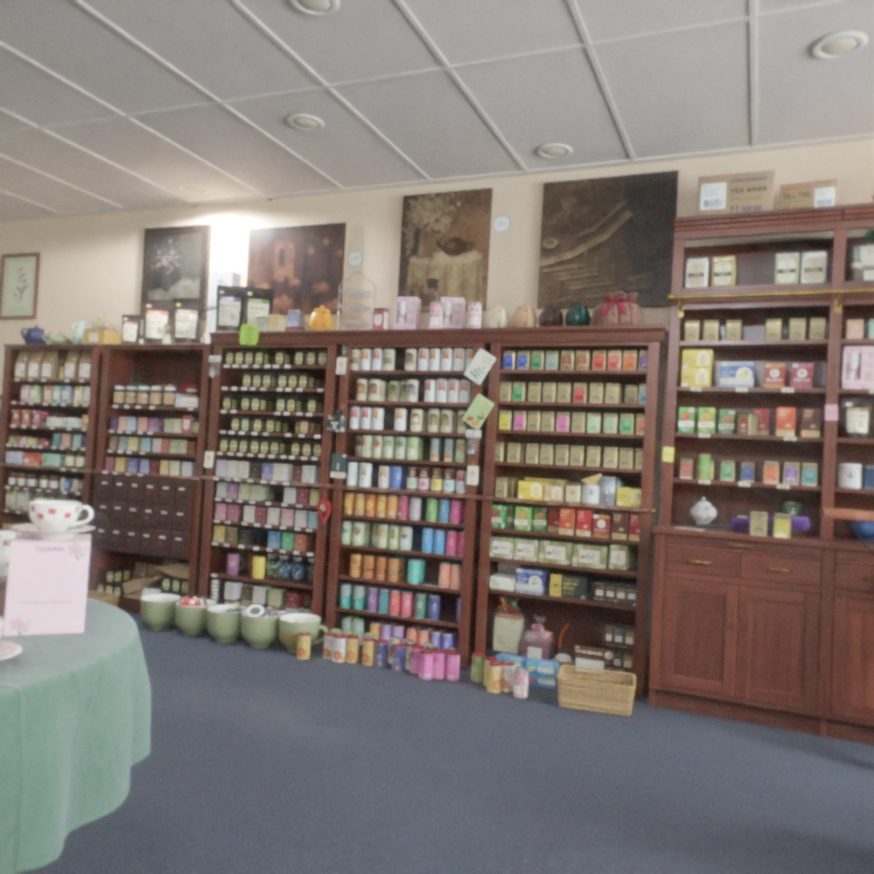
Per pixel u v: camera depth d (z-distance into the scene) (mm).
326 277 5059
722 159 4185
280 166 4711
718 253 4142
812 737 3463
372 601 4552
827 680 3458
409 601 4475
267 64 3491
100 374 5464
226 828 2330
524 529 4214
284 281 5183
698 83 3453
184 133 4312
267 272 5239
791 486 3709
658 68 3341
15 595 1432
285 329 4911
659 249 4251
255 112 3988
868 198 3912
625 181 4339
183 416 5171
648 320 4292
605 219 4372
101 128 4318
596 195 4398
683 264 4208
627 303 4042
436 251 4765
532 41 3181
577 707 3631
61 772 1170
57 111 4137
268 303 5054
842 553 3453
